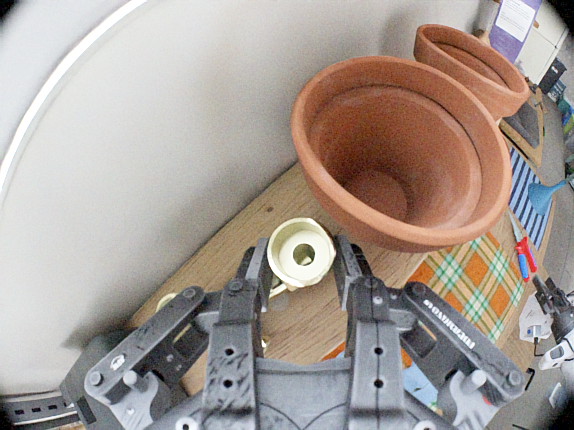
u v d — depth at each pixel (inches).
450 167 3.15
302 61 3.60
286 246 4.26
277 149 5.46
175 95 2.59
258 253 3.73
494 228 12.41
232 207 6.05
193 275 5.92
